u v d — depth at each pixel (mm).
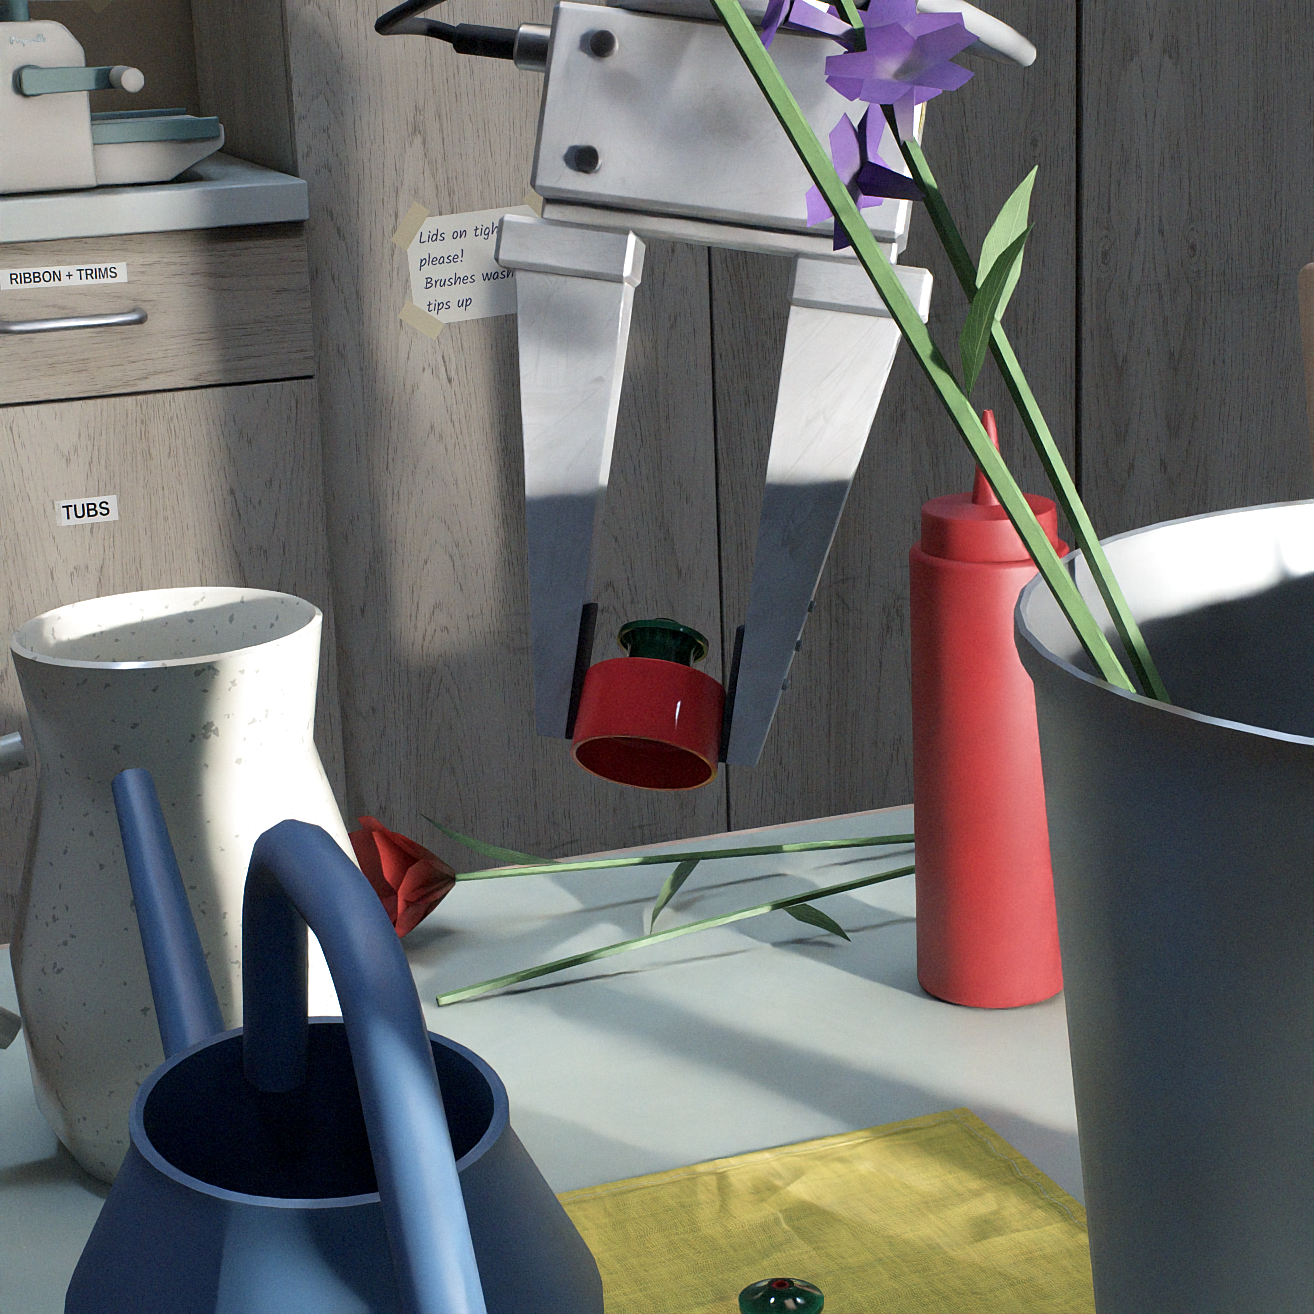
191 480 2543
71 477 2504
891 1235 782
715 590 2815
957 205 2803
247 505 2567
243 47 2728
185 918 733
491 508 2709
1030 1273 757
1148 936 410
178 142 2497
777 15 489
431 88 2586
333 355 2616
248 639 868
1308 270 1485
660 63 603
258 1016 591
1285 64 2895
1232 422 2979
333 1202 521
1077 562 484
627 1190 818
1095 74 2821
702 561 2802
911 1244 776
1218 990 399
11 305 2448
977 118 2788
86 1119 821
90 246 2459
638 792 2840
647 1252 779
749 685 623
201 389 2526
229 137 2859
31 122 2427
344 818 2676
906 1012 945
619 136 605
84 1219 815
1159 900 405
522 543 2729
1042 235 2845
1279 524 518
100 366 2488
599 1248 783
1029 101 2803
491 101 2609
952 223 483
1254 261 2940
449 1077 596
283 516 2581
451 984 987
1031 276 2852
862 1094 880
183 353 2511
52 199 2420
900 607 2893
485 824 2789
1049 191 2835
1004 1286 751
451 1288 475
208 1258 529
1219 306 2938
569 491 624
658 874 1093
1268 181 2922
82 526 2518
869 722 2914
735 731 624
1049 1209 795
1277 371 2983
